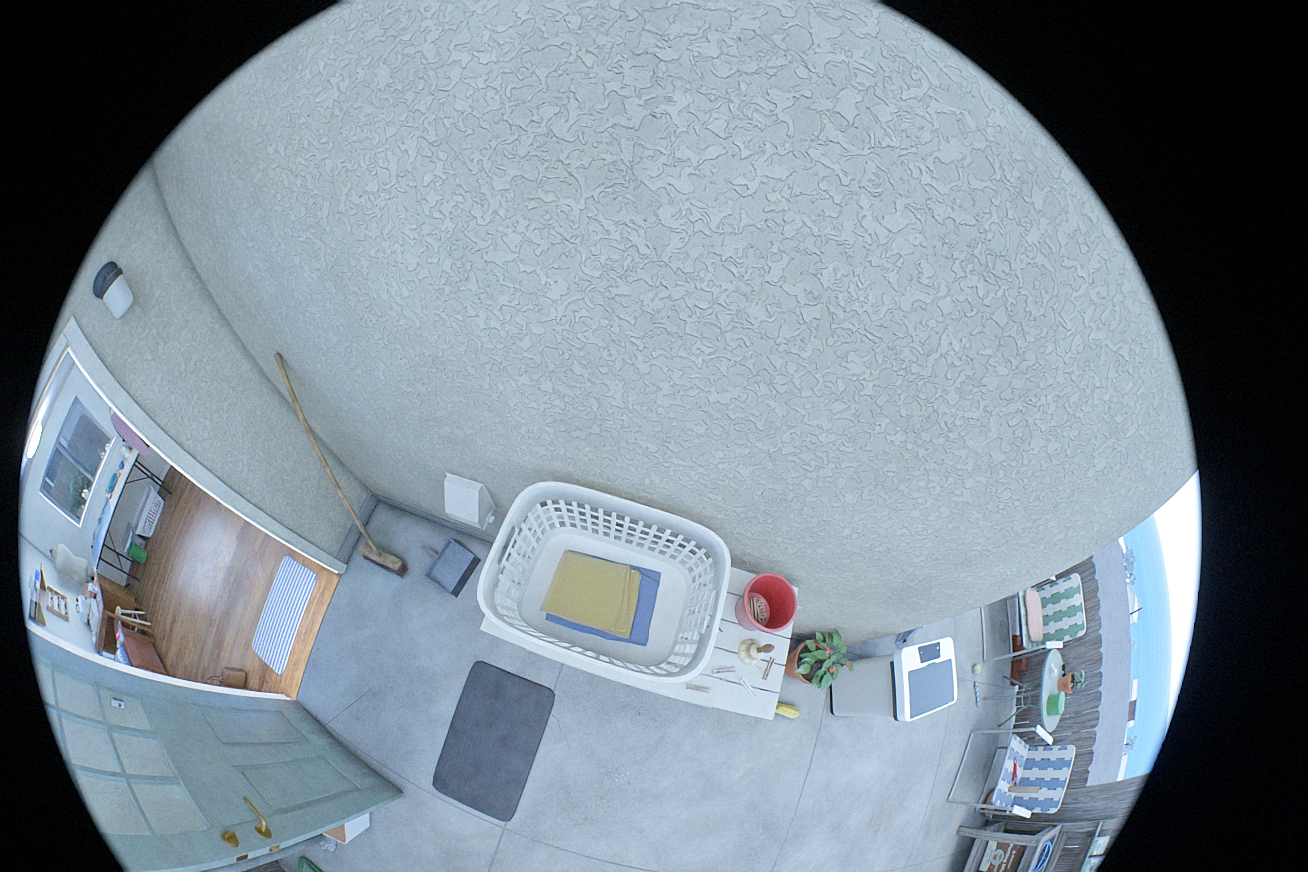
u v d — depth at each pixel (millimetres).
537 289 474
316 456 1384
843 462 581
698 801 1399
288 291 522
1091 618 818
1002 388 280
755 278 360
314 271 468
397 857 1162
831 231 260
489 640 1692
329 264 453
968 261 184
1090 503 256
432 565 1795
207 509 1910
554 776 1442
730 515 892
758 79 126
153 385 411
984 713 1445
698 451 717
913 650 1109
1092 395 145
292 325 642
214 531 1832
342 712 1469
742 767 1466
